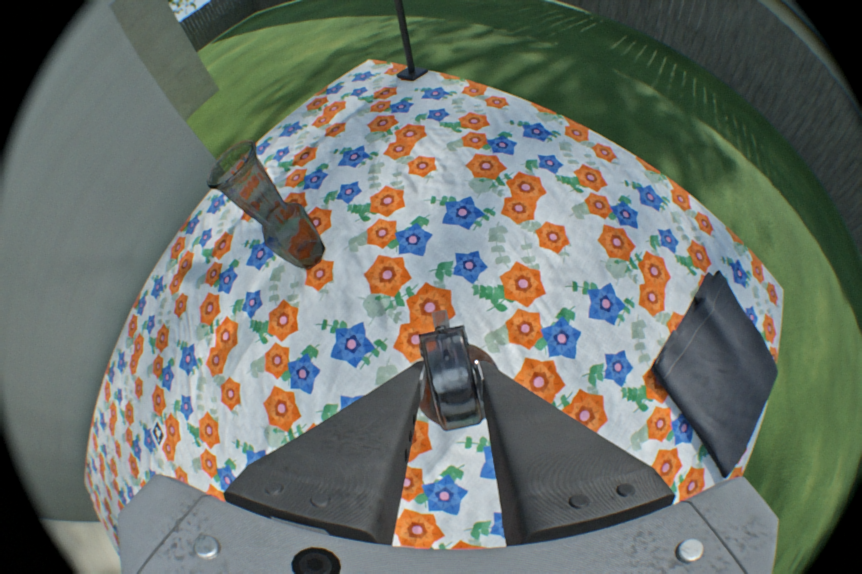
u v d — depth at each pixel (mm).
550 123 533
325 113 617
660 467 297
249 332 429
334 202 501
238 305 449
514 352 385
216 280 475
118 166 349
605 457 64
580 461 64
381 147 541
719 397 307
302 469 61
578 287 407
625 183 466
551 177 480
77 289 340
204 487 333
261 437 367
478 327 401
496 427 93
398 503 72
